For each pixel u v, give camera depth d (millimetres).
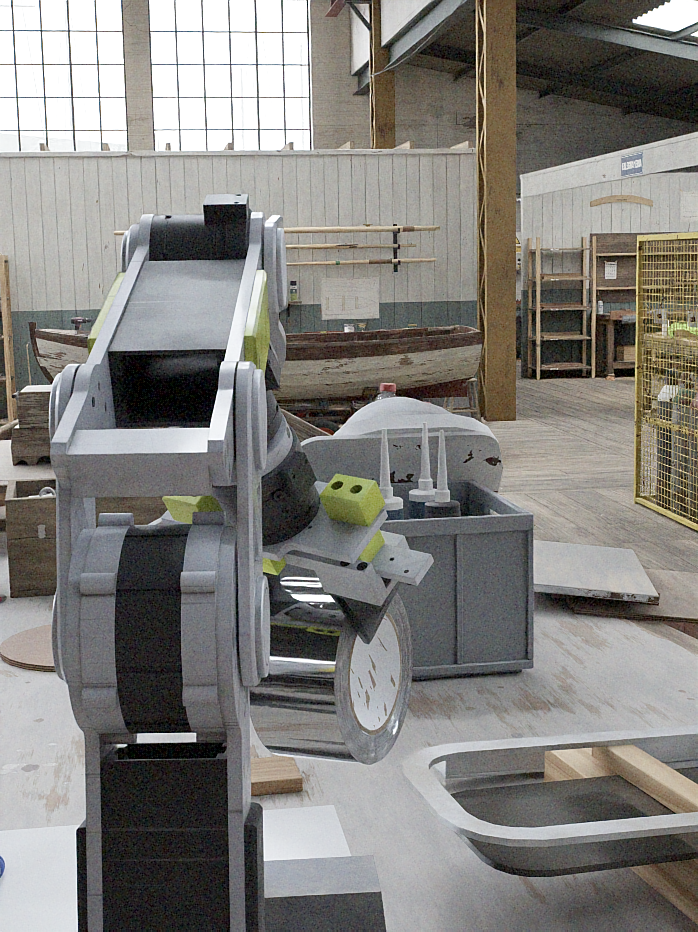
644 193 18533
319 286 13807
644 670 1856
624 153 14334
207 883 539
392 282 13914
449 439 2008
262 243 694
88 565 516
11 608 2220
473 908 1162
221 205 687
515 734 1586
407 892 1194
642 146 13811
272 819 1352
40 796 1427
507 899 1177
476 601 1792
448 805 1140
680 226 18678
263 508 788
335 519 805
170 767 539
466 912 1155
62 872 1242
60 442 490
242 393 527
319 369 10602
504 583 1796
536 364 18175
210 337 581
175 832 539
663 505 8698
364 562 785
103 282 13481
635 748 1308
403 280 13928
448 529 1764
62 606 524
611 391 16435
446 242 13937
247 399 526
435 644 1791
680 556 7321
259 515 565
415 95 22324
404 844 1292
